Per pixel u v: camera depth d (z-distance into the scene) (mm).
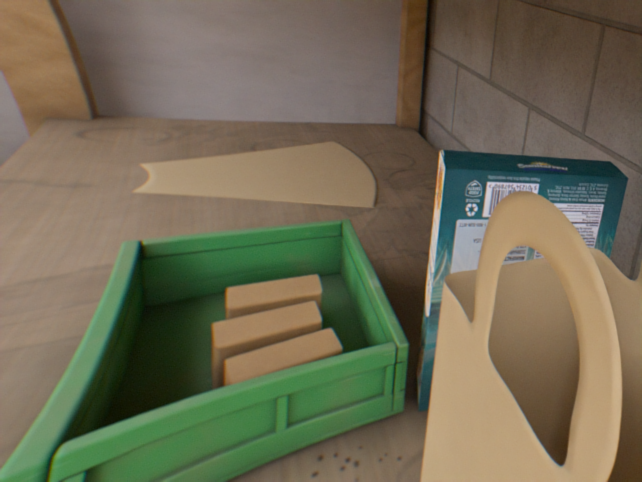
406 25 1377
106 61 1173
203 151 1059
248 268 660
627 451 428
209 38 1236
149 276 605
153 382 528
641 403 409
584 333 213
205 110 1283
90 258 708
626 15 751
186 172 960
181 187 905
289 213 893
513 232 260
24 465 382
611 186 538
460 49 1270
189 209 845
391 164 1198
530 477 260
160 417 404
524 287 417
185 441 427
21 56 1049
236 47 1269
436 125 1440
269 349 505
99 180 890
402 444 515
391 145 1319
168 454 425
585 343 213
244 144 1133
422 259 839
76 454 389
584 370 215
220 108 1298
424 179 1154
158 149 1031
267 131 1233
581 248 211
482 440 311
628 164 763
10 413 523
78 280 670
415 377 600
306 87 1393
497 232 277
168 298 624
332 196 984
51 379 549
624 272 784
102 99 1192
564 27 887
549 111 943
